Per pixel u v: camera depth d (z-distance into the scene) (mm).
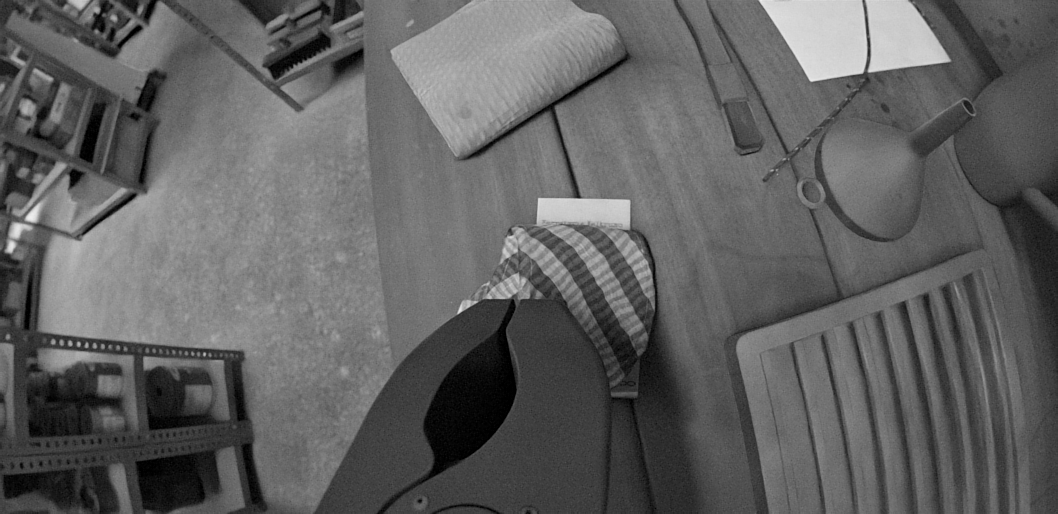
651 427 218
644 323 216
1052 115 109
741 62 254
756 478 185
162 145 1745
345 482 83
